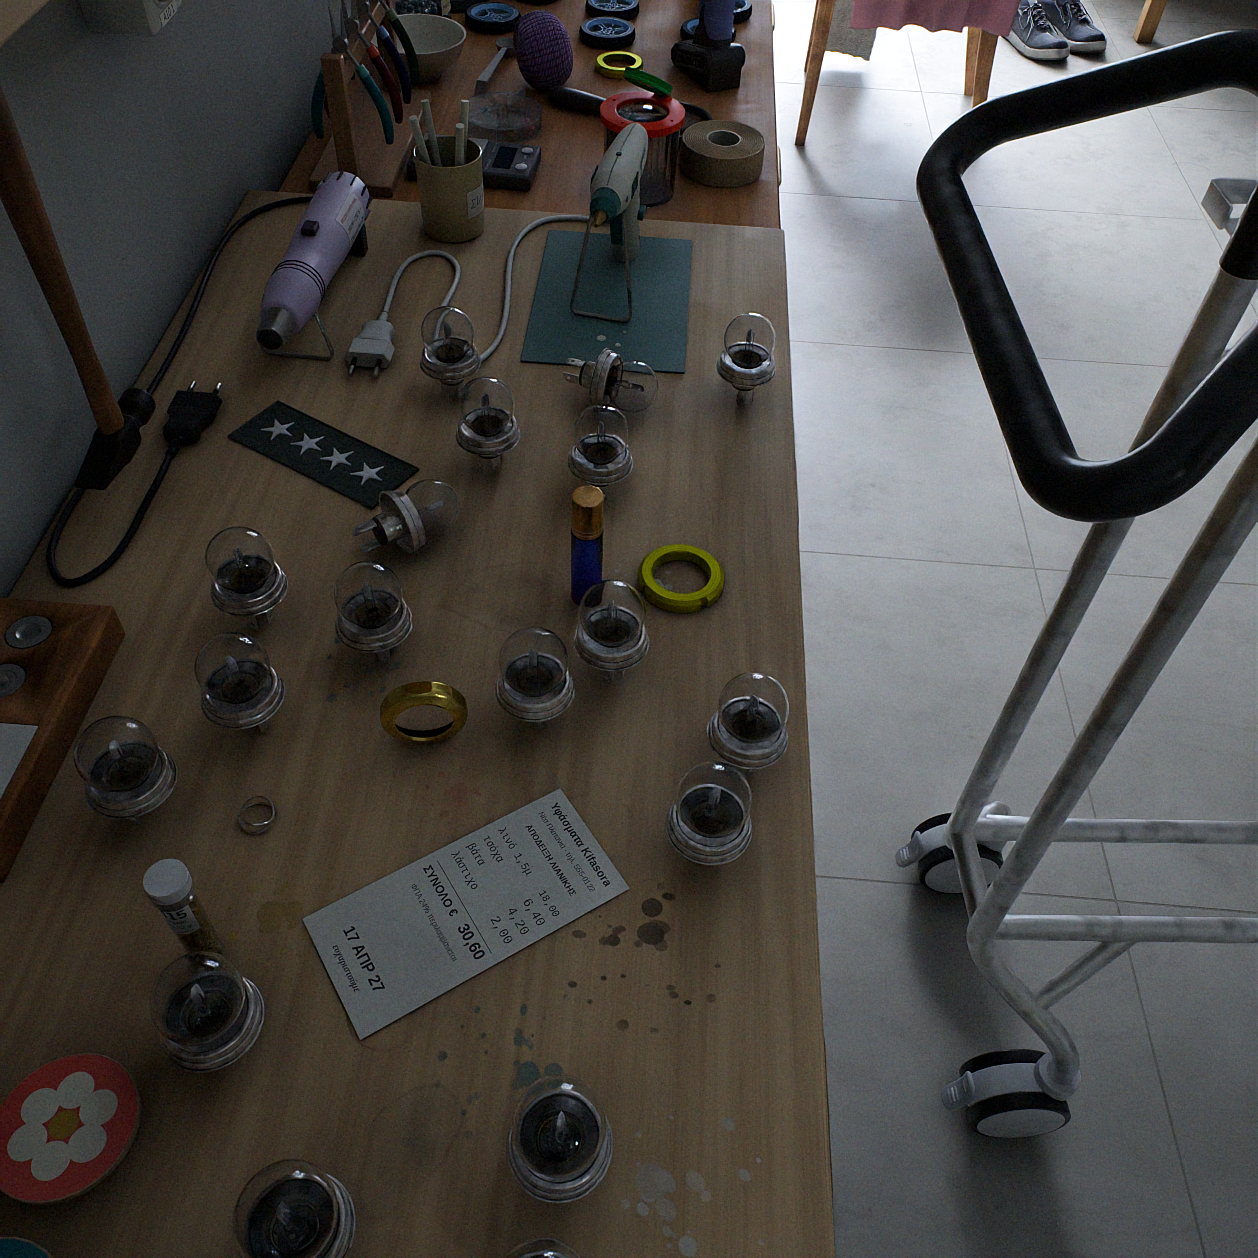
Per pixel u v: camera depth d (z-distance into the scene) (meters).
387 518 0.710
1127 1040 1.318
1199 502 1.955
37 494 0.725
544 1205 0.480
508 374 0.866
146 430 0.805
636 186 0.868
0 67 0.655
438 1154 0.492
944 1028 1.318
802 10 3.352
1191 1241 1.180
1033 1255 1.165
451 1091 0.510
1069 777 0.900
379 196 1.076
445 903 0.569
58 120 0.719
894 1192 1.198
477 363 0.821
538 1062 0.520
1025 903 1.429
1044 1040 1.132
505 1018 0.533
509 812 0.608
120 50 0.790
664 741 0.643
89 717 0.638
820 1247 0.474
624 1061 0.522
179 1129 0.495
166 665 0.665
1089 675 1.685
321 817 0.601
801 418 2.068
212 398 0.809
